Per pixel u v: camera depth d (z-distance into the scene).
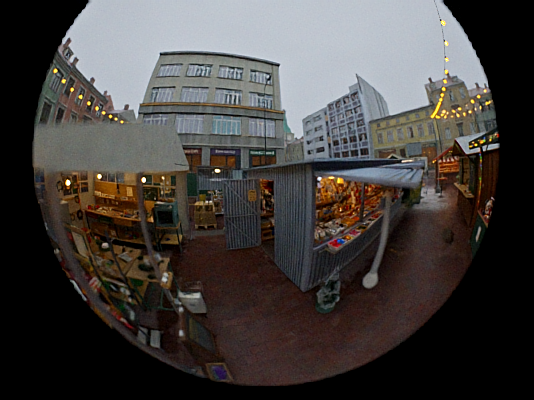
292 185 2.086
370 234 2.428
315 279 1.582
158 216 2.553
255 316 1.004
